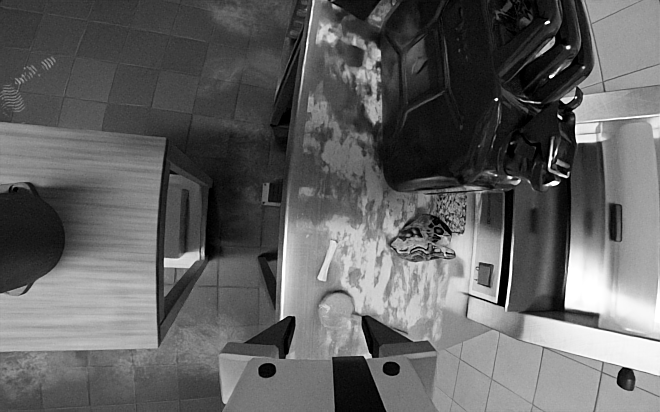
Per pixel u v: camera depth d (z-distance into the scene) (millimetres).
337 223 349
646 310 240
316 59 342
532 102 216
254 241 1101
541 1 141
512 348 647
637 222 261
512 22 209
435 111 262
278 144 1163
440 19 247
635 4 387
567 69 196
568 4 156
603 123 301
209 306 995
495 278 420
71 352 727
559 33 167
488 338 735
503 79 188
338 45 359
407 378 65
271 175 1145
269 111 1145
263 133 1131
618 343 254
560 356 514
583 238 343
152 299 339
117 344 308
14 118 660
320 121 342
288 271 317
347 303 339
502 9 200
